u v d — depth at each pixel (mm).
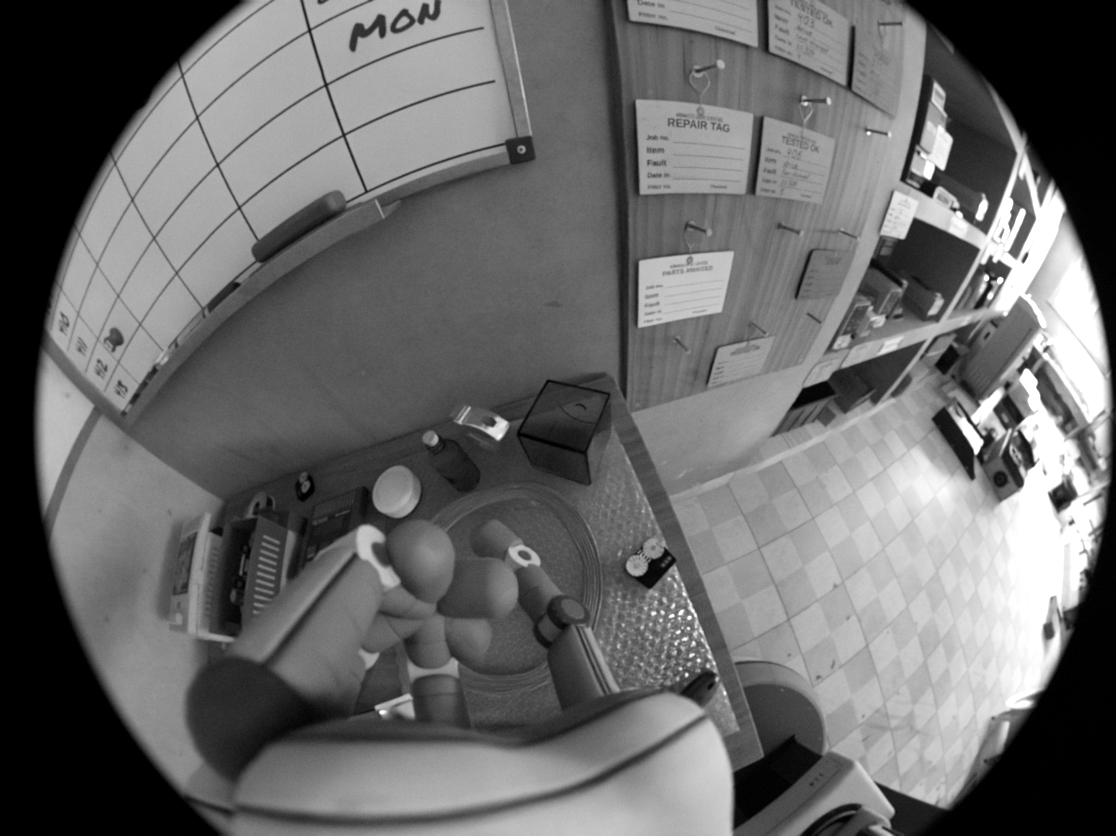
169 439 236
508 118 157
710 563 957
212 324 135
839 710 509
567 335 377
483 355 366
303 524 331
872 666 559
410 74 103
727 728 173
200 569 200
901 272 657
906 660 505
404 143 148
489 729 197
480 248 258
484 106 144
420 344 325
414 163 165
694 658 223
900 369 897
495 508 341
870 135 150
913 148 153
